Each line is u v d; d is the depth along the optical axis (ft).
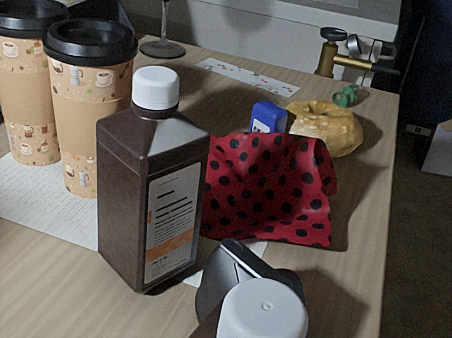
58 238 1.452
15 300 1.249
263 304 0.585
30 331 1.178
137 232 1.168
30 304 1.244
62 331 1.188
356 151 2.089
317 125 1.934
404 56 8.372
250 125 1.992
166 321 1.247
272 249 1.517
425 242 6.279
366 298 1.390
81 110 1.426
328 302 1.362
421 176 7.621
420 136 8.762
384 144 2.169
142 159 1.062
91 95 1.403
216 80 2.546
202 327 0.703
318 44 3.835
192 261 1.367
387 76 9.691
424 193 7.229
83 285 1.314
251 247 1.510
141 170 1.076
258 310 0.575
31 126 1.638
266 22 3.893
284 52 3.954
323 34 3.161
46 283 1.306
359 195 1.816
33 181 1.662
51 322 1.206
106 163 1.184
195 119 2.165
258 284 0.609
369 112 2.430
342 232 1.624
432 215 6.789
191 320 1.258
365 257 1.534
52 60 1.380
